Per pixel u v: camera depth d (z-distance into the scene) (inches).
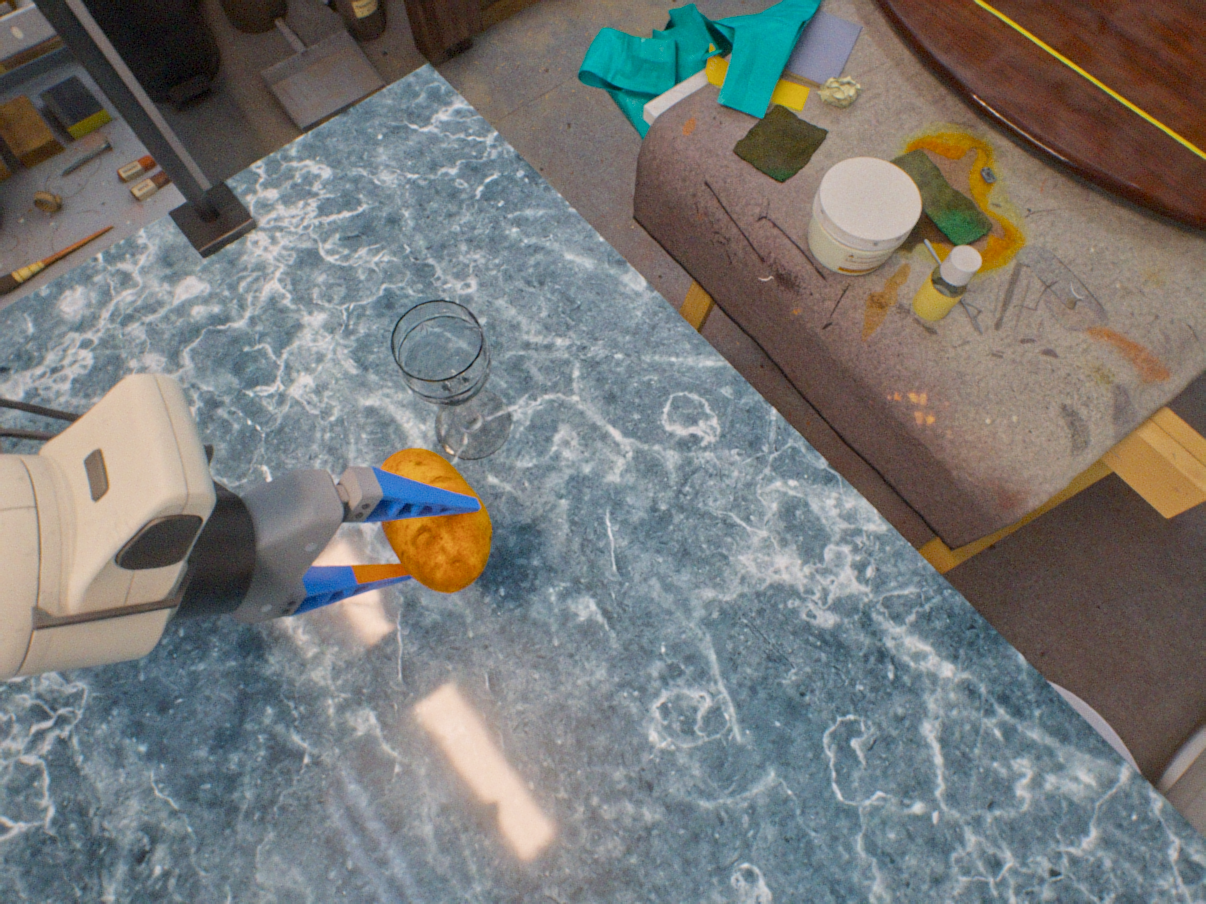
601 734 21.20
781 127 32.32
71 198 44.92
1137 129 30.89
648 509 23.68
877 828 20.48
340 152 28.66
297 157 28.52
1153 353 28.79
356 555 22.94
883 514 57.44
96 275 26.40
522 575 22.82
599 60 34.35
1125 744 51.70
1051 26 32.99
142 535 10.35
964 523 29.67
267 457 24.04
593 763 20.92
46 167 45.73
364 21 72.24
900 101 33.33
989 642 22.39
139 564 10.72
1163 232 30.99
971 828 20.53
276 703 21.32
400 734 21.09
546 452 24.32
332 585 16.65
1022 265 30.22
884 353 28.77
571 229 27.58
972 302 29.52
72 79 47.08
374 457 24.12
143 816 20.19
